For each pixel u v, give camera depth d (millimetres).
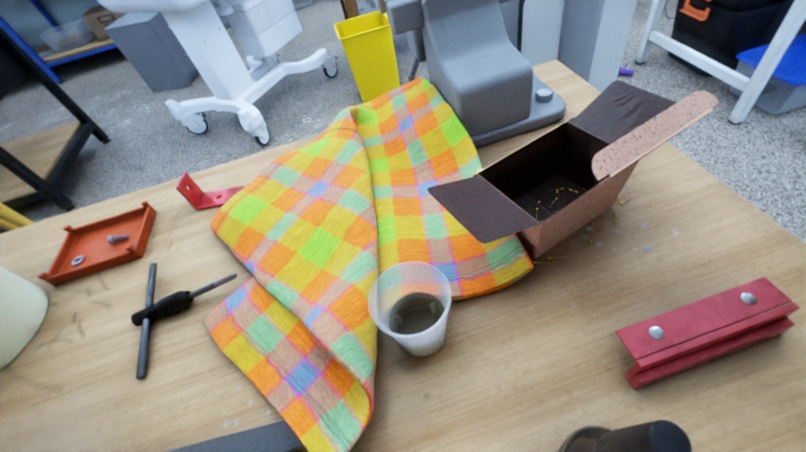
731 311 209
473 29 365
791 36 1301
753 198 1326
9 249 408
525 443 206
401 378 242
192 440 239
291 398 238
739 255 257
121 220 401
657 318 214
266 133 2127
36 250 399
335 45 2924
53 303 342
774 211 1277
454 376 237
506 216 241
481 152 378
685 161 323
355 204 314
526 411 217
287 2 2201
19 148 2257
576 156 312
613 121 285
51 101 3195
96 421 258
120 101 2930
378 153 399
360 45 1953
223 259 341
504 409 219
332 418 221
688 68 1911
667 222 285
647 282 256
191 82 2935
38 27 3661
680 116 193
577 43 890
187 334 293
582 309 251
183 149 2259
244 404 248
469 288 268
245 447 221
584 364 228
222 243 355
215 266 337
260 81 2233
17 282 324
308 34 3189
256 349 267
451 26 363
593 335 239
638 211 296
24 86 3593
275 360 260
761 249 257
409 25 367
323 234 307
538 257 284
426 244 301
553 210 311
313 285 283
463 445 211
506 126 376
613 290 256
